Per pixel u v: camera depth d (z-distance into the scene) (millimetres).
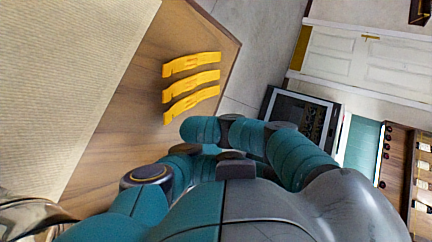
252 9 2011
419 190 2371
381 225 75
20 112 172
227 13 1666
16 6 160
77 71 202
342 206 79
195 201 67
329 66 3197
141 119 274
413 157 2281
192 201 67
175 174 177
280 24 2731
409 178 2263
